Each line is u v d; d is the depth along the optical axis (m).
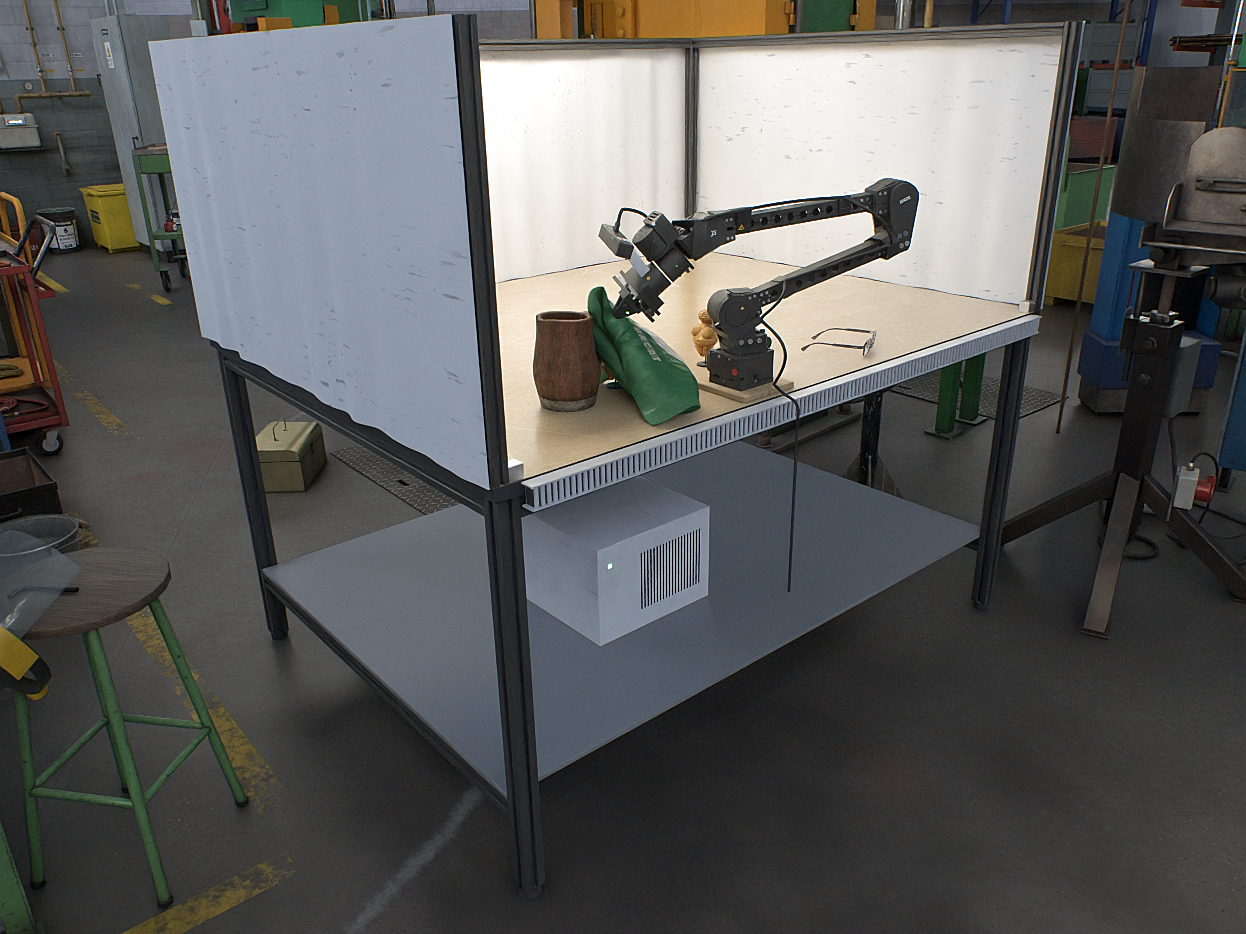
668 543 2.345
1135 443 2.861
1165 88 2.805
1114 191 2.706
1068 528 3.327
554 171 3.008
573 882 1.940
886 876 1.937
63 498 3.741
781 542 2.765
